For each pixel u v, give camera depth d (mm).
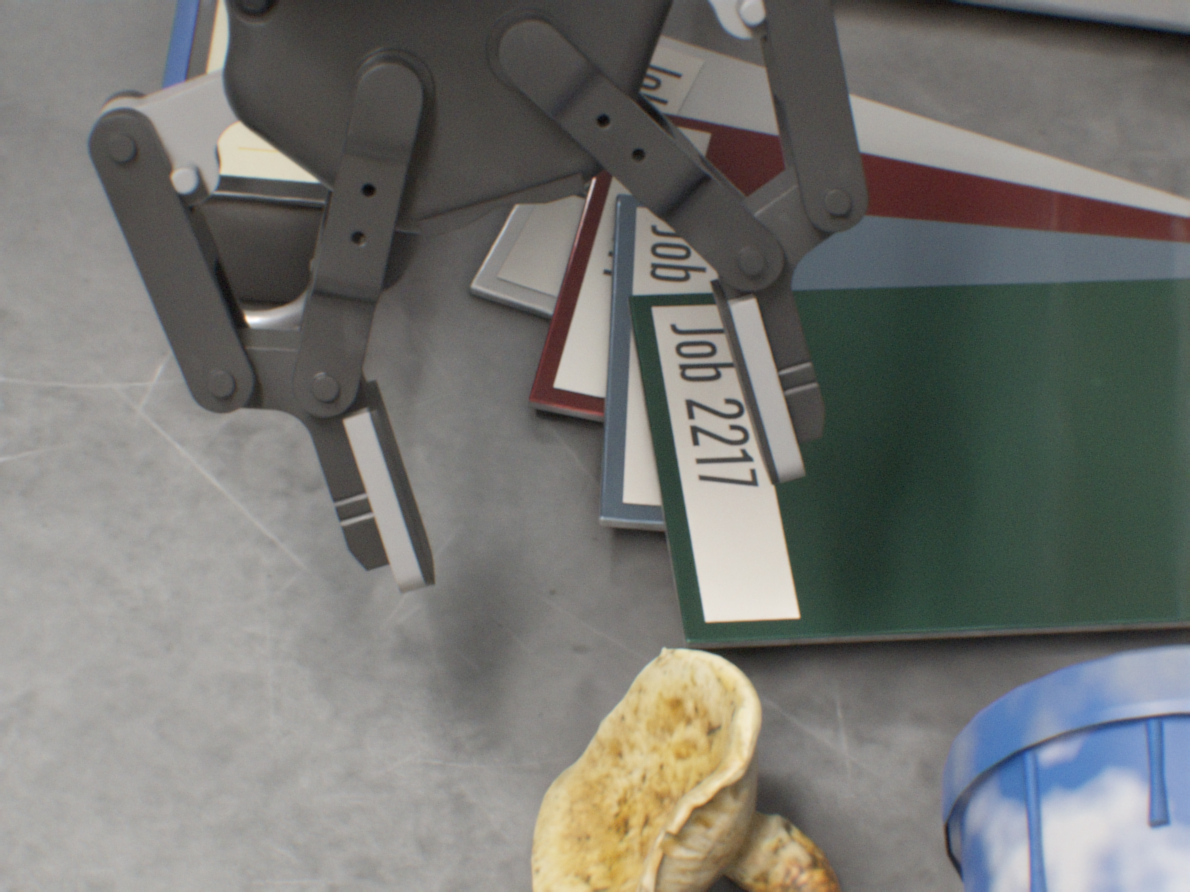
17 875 668
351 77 605
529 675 710
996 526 731
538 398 753
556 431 754
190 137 613
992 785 625
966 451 745
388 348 767
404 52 604
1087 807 602
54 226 783
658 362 754
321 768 691
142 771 687
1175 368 766
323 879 673
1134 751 603
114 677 701
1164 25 840
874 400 752
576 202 797
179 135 613
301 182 745
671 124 635
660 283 774
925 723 710
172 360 759
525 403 759
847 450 742
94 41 824
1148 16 837
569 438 753
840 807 695
